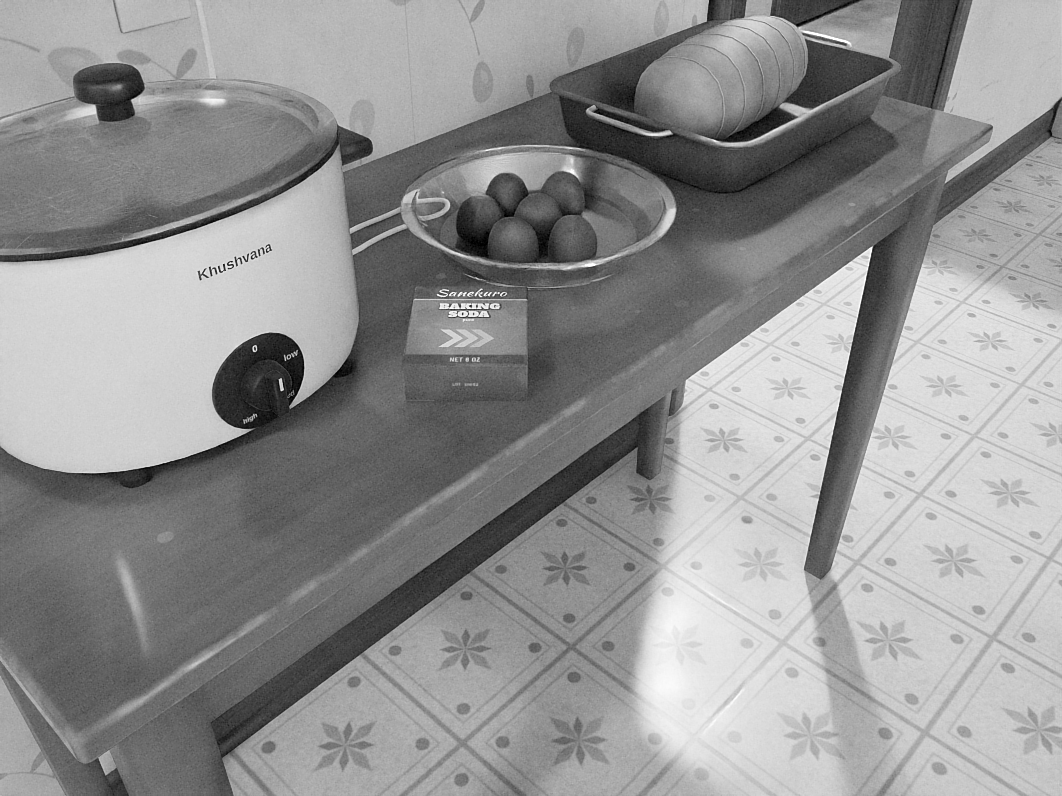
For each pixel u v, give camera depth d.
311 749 1.364
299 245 0.656
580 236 0.874
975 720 1.400
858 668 1.472
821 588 1.597
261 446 0.700
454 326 0.761
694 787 1.318
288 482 0.670
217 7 0.921
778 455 1.861
